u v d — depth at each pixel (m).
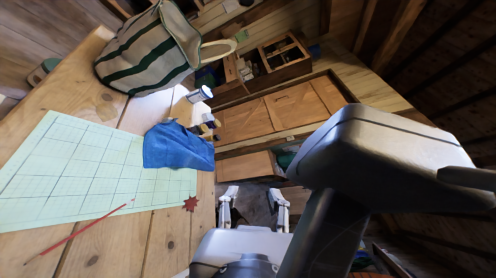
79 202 0.289
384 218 3.122
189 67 0.396
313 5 1.920
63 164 0.288
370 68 1.699
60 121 0.307
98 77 0.412
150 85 0.435
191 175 0.595
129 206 0.362
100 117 0.378
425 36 2.014
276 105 2.127
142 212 0.385
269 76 2.022
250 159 1.957
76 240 0.269
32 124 0.273
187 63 0.383
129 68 0.374
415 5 1.077
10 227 0.217
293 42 2.206
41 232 0.240
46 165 0.269
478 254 1.842
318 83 1.979
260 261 0.054
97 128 0.362
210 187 0.681
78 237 0.272
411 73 2.259
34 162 0.258
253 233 0.074
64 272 0.245
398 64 2.410
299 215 3.766
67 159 0.296
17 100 0.722
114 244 0.313
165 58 0.368
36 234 0.235
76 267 0.258
